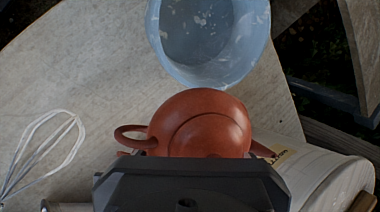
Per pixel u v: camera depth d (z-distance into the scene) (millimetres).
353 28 675
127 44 472
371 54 752
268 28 492
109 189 189
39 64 411
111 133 500
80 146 478
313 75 1474
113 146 508
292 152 516
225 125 249
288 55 1754
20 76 401
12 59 388
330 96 971
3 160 416
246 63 503
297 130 743
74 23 421
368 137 1075
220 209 115
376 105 842
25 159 435
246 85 617
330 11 1858
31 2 1012
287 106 698
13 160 393
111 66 469
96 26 439
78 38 431
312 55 1664
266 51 620
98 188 189
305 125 989
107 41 455
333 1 1849
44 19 396
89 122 476
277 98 674
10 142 416
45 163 455
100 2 431
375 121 827
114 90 483
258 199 158
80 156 483
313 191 422
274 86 659
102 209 192
